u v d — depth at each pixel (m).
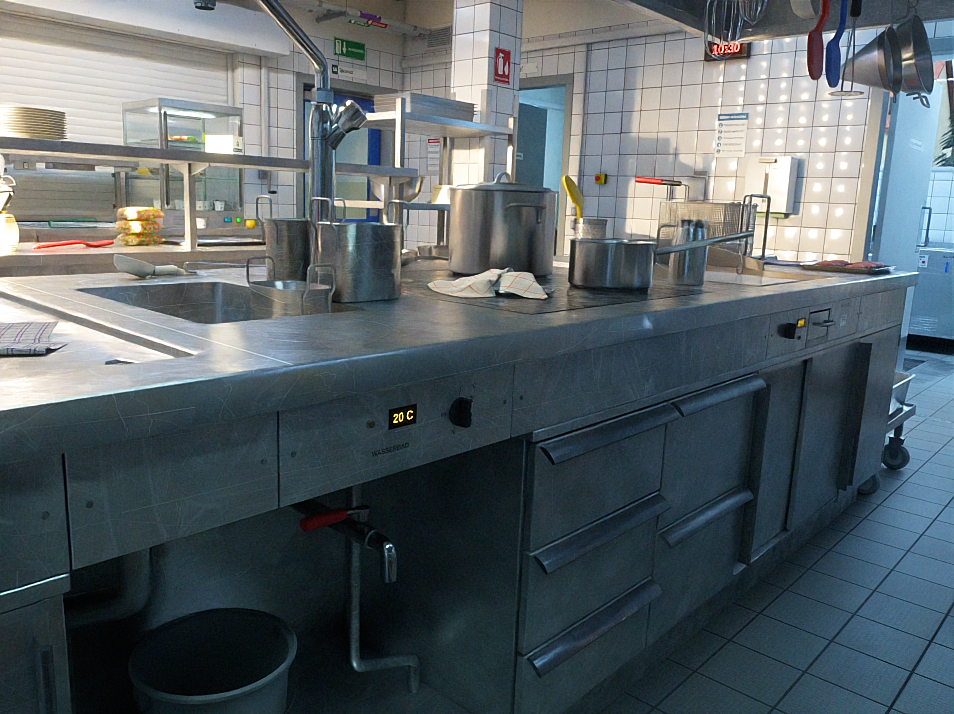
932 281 6.579
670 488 1.653
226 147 3.086
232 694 1.077
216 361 0.849
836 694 1.823
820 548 2.634
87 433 0.690
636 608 1.557
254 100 5.976
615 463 1.461
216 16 5.395
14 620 0.696
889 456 3.501
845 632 2.101
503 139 4.698
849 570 2.476
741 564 2.084
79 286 1.460
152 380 0.751
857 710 1.765
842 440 2.568
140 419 0.725
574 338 1.239
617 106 5.567
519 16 4.627
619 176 5.624
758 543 2.179
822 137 4.633
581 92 5.760
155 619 1.344
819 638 2.067
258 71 5.962
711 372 1.713
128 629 1.310
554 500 1.326
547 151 9.546
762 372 1.934
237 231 5.193
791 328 2.005
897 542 2.705
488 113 4.559
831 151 4.608
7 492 0.676
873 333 2.645
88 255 2.728
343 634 1.681
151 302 1.546
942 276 6.523
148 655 1.197
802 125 4.705
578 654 1.473
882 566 2.512
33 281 1.512
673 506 1.678
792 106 4.732
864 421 2.728
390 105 4.039
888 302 2.716
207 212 5.181
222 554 1.425
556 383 1.274
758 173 4.796
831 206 4.645
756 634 2.076
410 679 1.483
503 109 4.653
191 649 1.275
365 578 1.619
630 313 1.380
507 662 1.359
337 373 0.892
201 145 5.077
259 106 6.017
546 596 1.356
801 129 4.712
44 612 0.715
